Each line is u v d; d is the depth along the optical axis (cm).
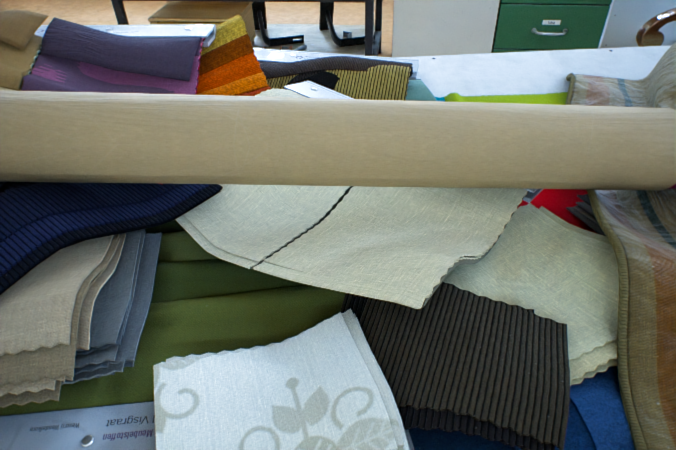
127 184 58.2
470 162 52.0
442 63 104.0
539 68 100.9
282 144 50.0
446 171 52.5
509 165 52.4
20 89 65.7
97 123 48.6
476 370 40.2
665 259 46.7
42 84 65.8
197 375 44.9
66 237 47.4
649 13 264.3
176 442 40.1
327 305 54.0
